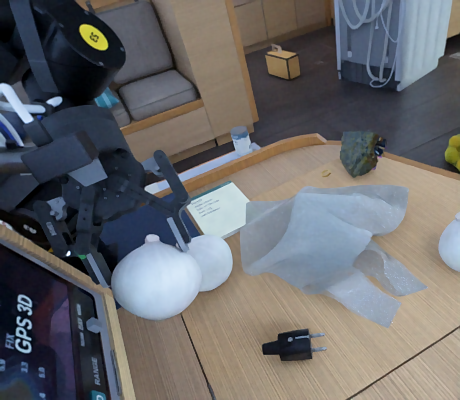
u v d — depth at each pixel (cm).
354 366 40.9
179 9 187.6
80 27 29.5
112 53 31.3
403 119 232.1
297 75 312.5
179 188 35.4
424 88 258.4
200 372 43.6
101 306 44.7
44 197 47.4
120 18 213.8
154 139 222.0
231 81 223.2
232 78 222.4
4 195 45.4
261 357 43.6
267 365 42.7
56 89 31.4
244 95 232.6
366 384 39.2
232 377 42.4
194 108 221.5
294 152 76.2
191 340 48.3
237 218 62.1
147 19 220.4
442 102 239.3
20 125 191.6
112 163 34.7
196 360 44.8
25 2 27.3
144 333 49.1
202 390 41.9
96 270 34.4
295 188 67.0
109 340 41.2
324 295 48.6
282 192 66.8
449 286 46.3
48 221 33.7
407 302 45.6
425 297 45.7
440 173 63.0
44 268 37.4
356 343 42.8
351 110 253.1
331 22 407.6
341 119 246.1
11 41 30.1
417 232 53.9
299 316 46.9
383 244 53.3
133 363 46.1
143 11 217.5
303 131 243.1
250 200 66.7
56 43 28.7
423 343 41.4
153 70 237.0
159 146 226.1
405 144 211.0
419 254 50.8
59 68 29.9
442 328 42.3
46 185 48.9
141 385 43.7
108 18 211.5
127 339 48.9
